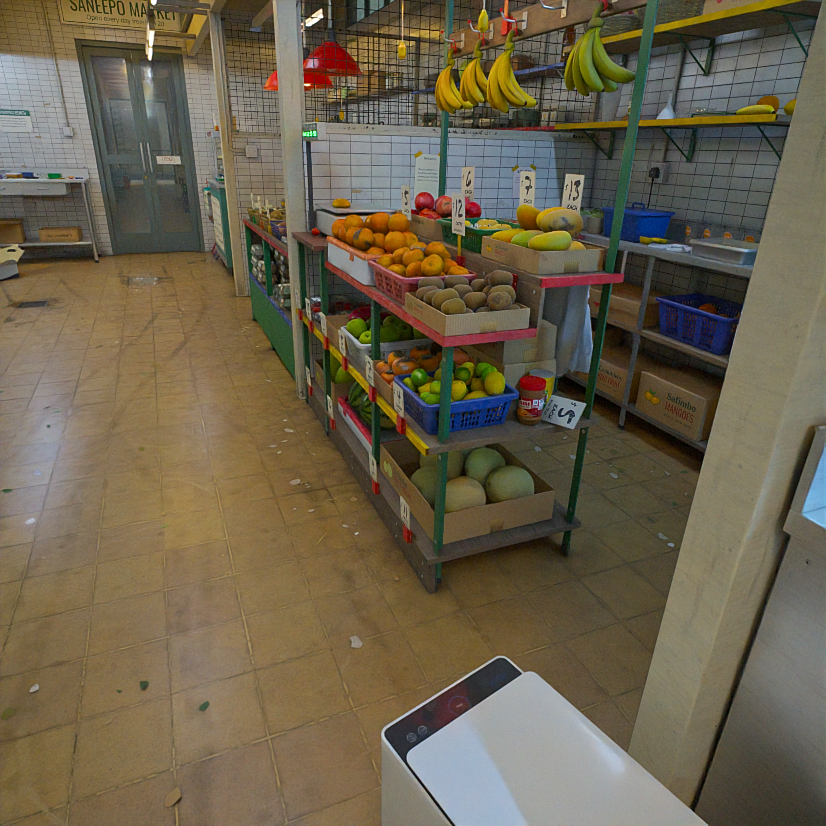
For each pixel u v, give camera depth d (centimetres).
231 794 121.0
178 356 370.4
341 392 270.7
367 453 230.6
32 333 407.6
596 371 168.6
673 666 81.1
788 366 60.0
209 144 629.1
